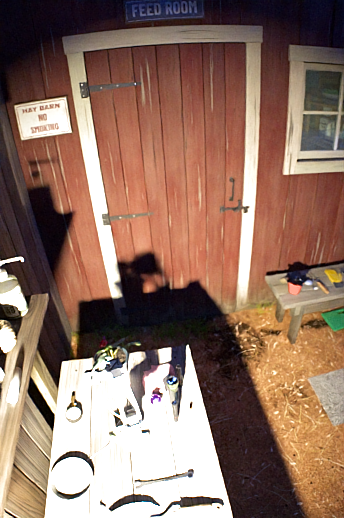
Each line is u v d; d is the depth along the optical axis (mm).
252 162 1939
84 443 946
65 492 801
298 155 1998
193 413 1026
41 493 940
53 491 788
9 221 1511
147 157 1837
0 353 752
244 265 2380
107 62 1513
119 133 1735
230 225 2171
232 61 1586
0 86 1466
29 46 1402
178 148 1832
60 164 1799
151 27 1440
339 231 2338
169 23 1442
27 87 1530
